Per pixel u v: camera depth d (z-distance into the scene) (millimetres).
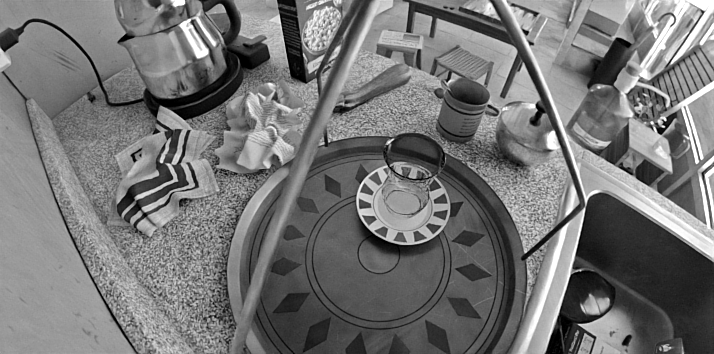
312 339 260
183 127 420
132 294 235
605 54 1813
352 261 307
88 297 189
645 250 366
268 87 433
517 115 351
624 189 363
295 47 442
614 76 1806
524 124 341
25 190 208
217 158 395
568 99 1940
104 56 539
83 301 177
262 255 106
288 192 98
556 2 3391
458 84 396
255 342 247
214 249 315
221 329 264
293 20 400
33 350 94
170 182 353
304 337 261
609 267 433
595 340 343
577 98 1957
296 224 333
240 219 318
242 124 425
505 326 257
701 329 312
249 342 244
